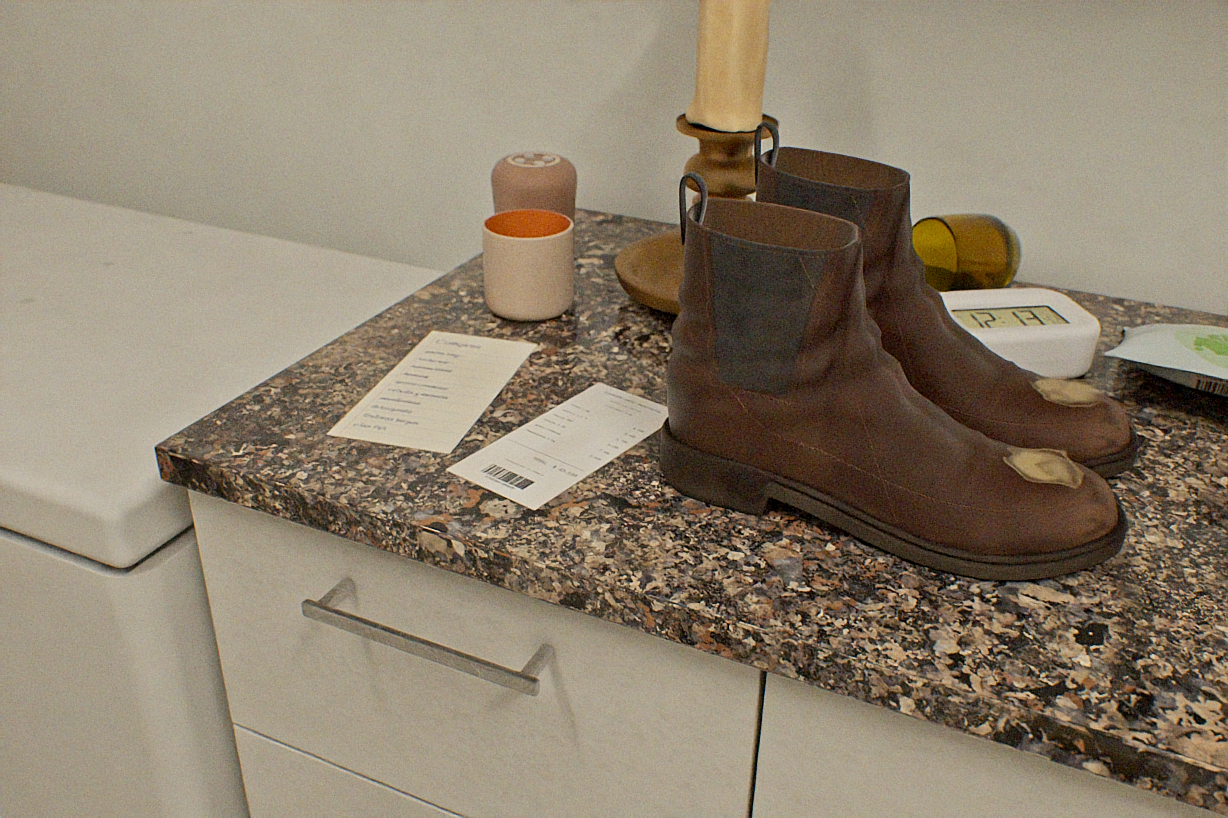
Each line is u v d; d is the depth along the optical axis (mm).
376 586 792
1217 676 602
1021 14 1009
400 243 1422
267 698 909
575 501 743
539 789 809
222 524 838
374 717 858
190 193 1543
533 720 780
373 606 803
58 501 842
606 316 1013
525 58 1238
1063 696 587
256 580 849
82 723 976
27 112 1614
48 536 866
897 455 677
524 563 689
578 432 824
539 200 1075
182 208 1562
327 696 873
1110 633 632
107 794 1011
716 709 702
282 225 1495
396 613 795
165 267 1238
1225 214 1006
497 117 1285
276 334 1088
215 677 965
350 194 1424
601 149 1245
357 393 874
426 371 908
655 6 1150
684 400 723
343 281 1210
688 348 705
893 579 674
